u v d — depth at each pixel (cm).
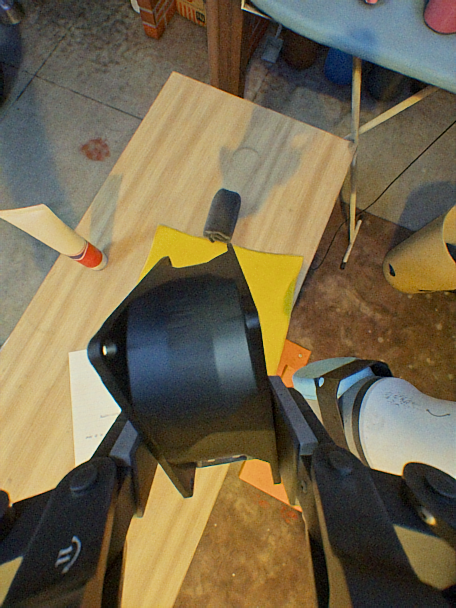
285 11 45.6
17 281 121.1
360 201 133.7
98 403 35.3
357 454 17.4
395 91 140.2
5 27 149.8
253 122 44.8
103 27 151.6
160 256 39.5
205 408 5.5
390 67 45.8
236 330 5.3
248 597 99.5
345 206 132.9
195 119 44.6
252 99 144.3
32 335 36.9
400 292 124.7
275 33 153.9
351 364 22.6
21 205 128.6
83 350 36.6
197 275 6.9
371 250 128.5
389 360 118.3
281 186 42.5
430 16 43.7
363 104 145.5
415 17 45.2
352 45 45.1
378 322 121.6
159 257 39.5
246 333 5.1
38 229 26.1
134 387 5.1
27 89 141.9
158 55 148.6
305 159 43.6
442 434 13.3
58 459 33.9
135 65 146.9
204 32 152.7
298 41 135.7
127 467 5.2
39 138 136.2
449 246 107.5
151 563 31.9
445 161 139.6
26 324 37.2
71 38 149.5
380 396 17.4
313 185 42.7
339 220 131.3
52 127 137.7
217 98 45.6
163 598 31.3
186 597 99.0
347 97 146.2
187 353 5.5
